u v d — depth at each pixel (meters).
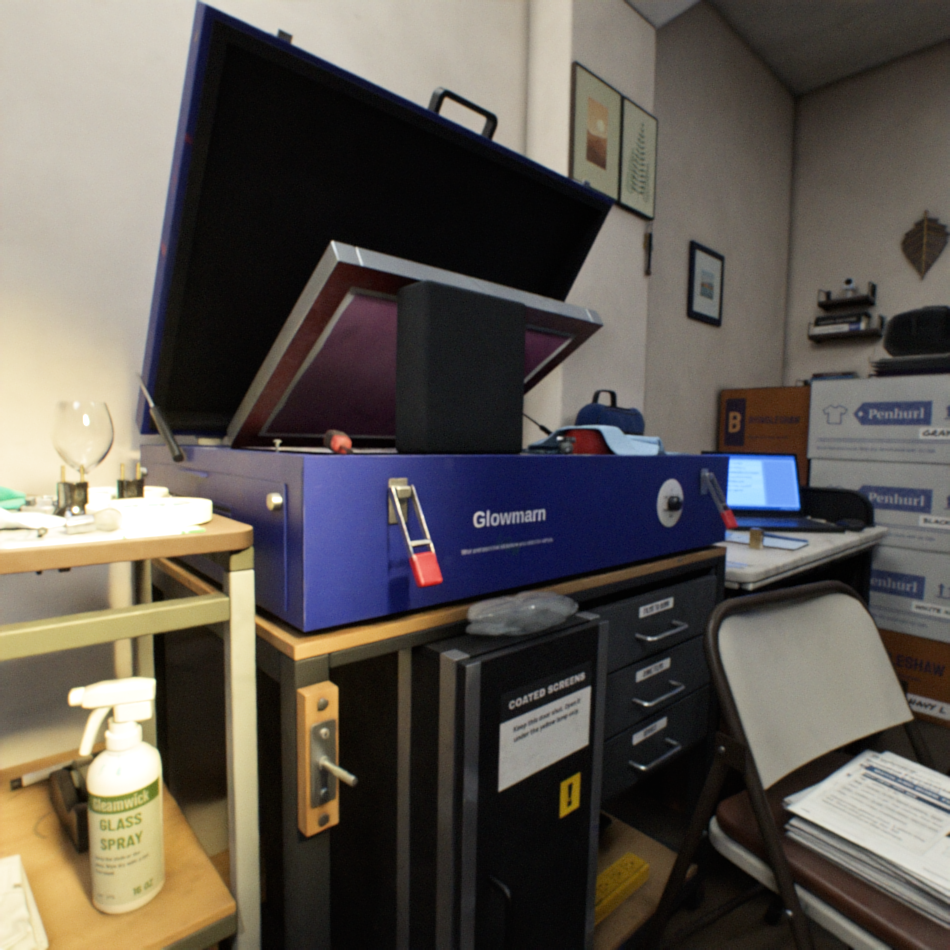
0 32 0.958
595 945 1.030
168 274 0.936
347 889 0.856
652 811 1.599
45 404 1.046
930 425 2.103
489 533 0.747
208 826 1.299
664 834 1.504
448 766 0.659
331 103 0.942
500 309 0.929
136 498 0.675
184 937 0.580
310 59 0.855
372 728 0.784
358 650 0.629
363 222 1.103
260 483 0.648
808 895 0.745
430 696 0.683
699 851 1.235
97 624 0.510
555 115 1.715
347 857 0.852
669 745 1.103
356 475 0.612
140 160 1.115
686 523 1.084
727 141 2.663
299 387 1.040
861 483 2.278
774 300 3.124
